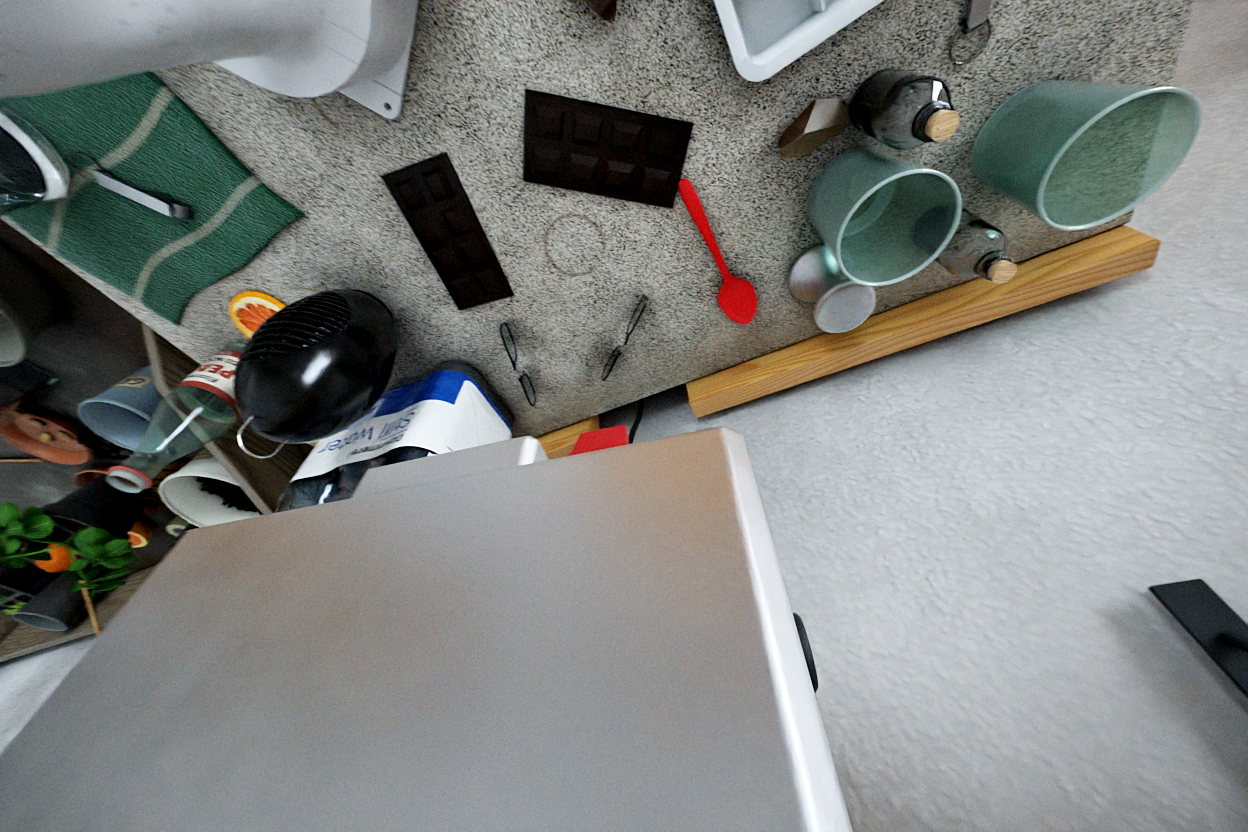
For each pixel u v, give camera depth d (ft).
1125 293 1.292
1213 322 1.133
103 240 1.375
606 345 1.604
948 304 1.387
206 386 1.457
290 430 1.139
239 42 0.673
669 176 1.206
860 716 0.928
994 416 1.228
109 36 0.484
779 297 1.459
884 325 1.452
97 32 0.471
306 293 1.490
